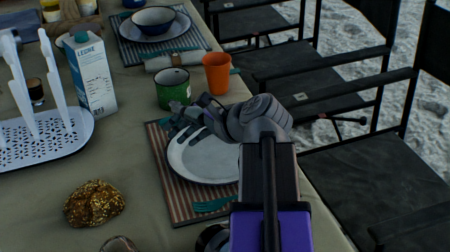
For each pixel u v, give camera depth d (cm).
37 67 153.2
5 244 99.9
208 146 119.2
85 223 102.0
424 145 228.4
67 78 147.4
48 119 129.4
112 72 148.9
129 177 113.3
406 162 153.9
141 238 99.5
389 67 280.7
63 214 105.5
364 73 277.2
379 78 153.6
